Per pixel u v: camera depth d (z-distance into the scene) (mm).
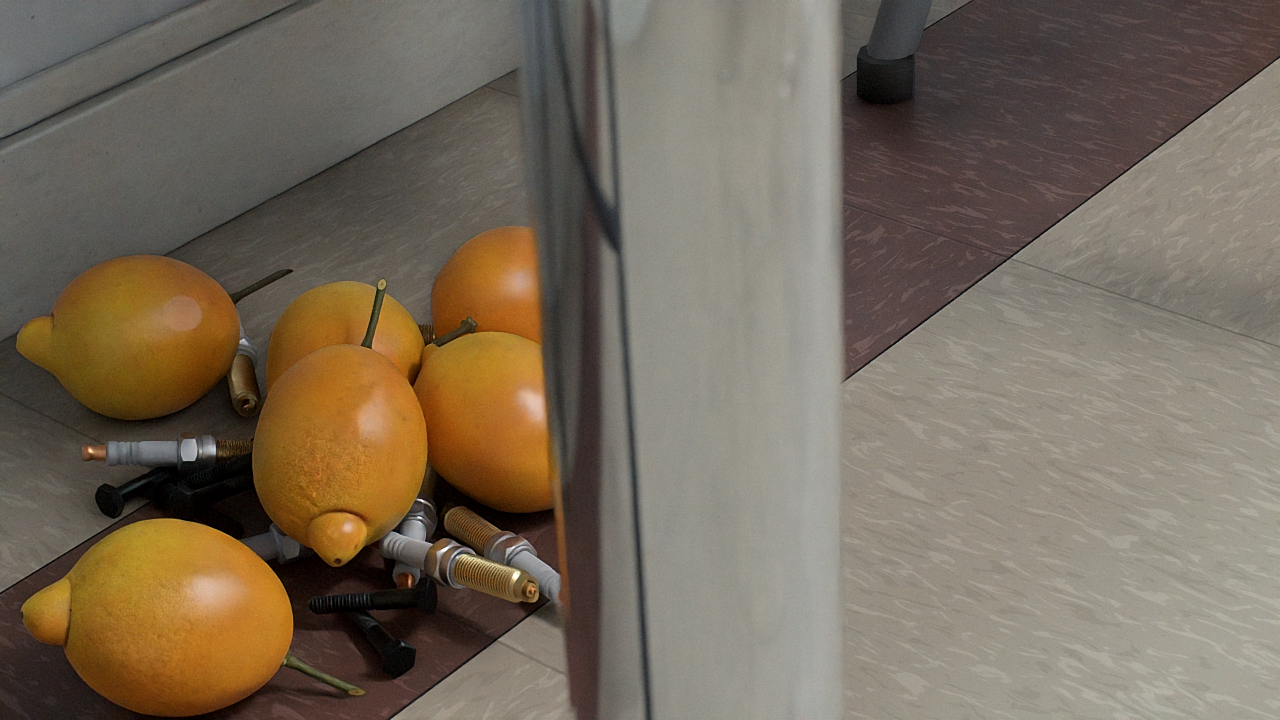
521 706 770
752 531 320
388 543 820
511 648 795
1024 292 971
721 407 309
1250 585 804
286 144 1064
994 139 1084
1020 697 762
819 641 337
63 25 969
